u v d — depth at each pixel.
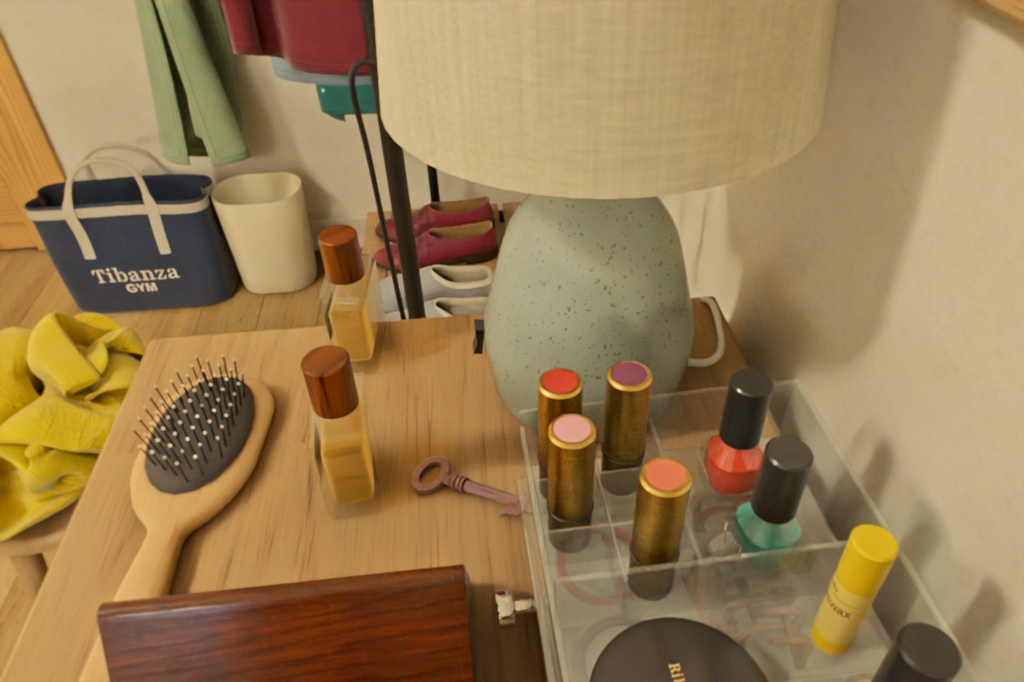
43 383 0.995
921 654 0.237
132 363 0.946
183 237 1.806
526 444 0.472
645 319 0.418
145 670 0.313
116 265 1.831
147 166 1.937
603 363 0.422
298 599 0.312
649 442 0.470
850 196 0.407
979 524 0.321
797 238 0.477
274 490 0.449
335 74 1.103
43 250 2.166
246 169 1.966
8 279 2.057
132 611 0.308
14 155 1.968
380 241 1.855
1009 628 0.307
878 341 0.390
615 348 0.419
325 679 0.320
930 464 0.353
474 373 0.523
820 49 0.309
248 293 1.977
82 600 0.396
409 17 0.300
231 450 0.451
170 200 1.917
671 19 0.265
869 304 0.396
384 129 0.870
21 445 0.843
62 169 1.917
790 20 0.284
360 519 0.431
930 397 0.349
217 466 0.442
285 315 1.900
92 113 1.838
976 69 0.300
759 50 0.282
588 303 0.407
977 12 0.297
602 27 0.265
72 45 1.735
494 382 0.516
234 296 1.969
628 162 0.294
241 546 0.419
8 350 0.936
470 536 0.420
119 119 1.853
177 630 0.310
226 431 0.460
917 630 0.243
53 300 1.977
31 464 0.815
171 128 1.694
